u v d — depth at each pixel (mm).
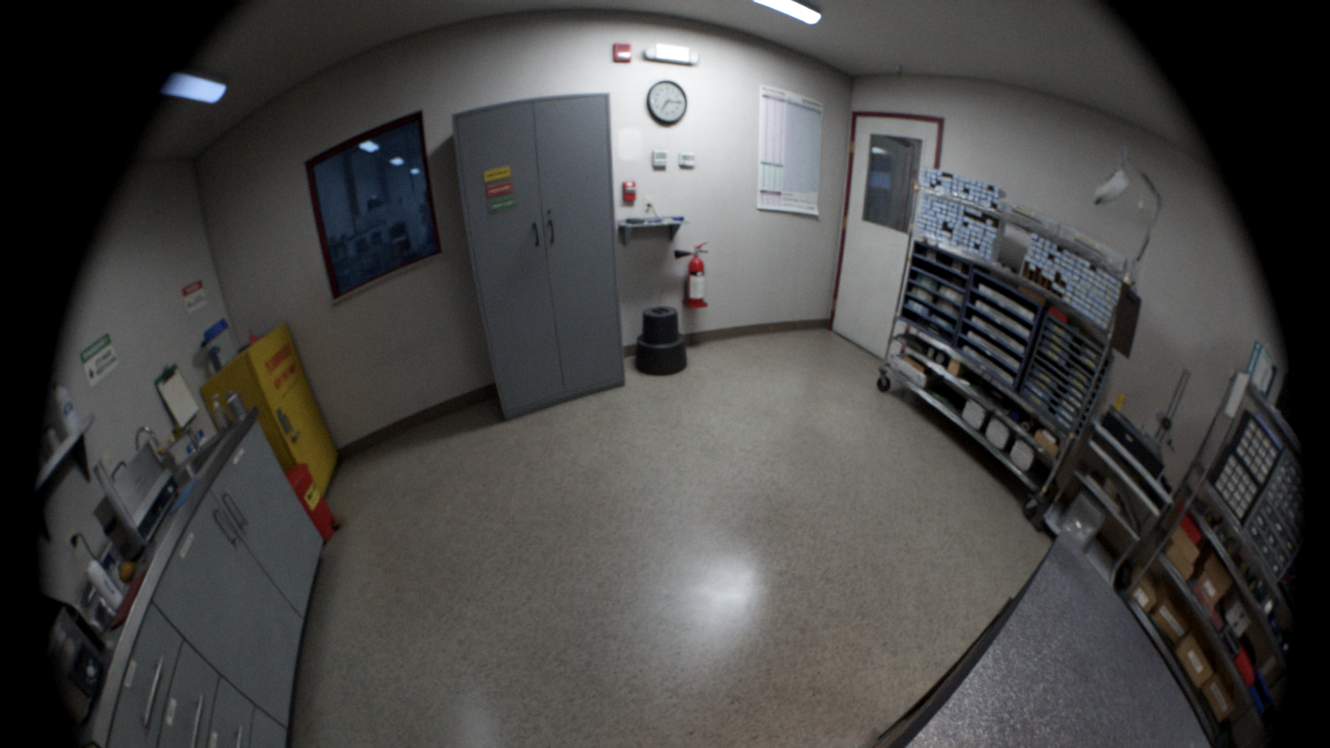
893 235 2469
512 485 1928
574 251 1919
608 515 1765
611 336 2365
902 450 2136
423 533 1701
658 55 1509
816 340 3370
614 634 1357
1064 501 1751
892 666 1219
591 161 1615
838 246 3085
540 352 2210
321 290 1514
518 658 1282
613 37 1365
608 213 1856
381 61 842
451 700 1151
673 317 2556
